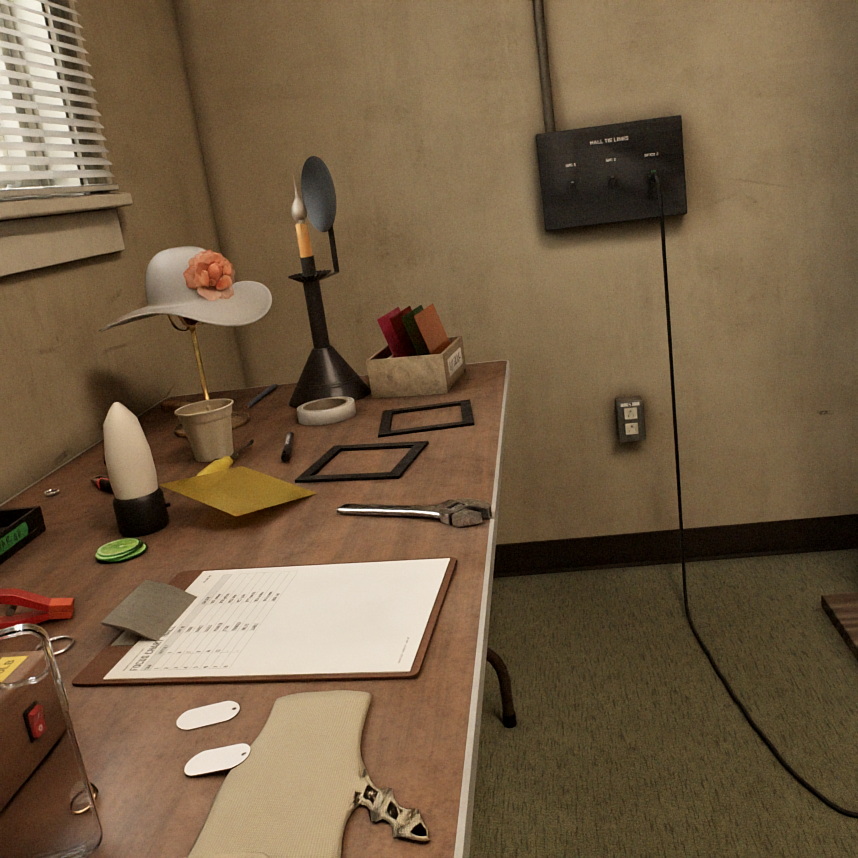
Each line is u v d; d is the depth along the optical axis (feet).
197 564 3.344
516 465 8.271
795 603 7.359
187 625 2.831
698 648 6.904
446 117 7.479
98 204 5.487
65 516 4.108
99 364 5.605
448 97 7.433
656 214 7.345
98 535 3.799
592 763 5.761
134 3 6.644
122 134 6.238
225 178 7.794
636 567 8.393
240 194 7.821
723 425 7.981
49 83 5.033
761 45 7.093
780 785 5.326
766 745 5.695
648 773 5.594
